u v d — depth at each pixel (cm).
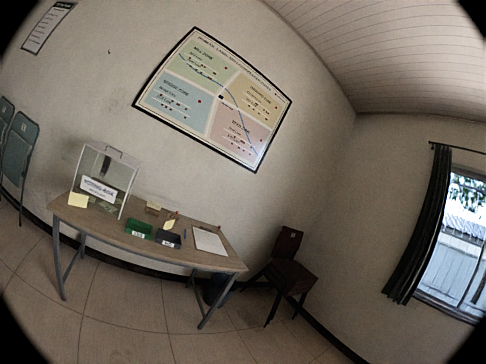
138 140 93.5
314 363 68.6
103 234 46.1
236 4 94.9
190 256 71.1
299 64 140.8
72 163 70.4
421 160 110.2
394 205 124.9
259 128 134.4
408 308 63.0
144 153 97.4
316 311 135.5
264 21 111.7
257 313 129.5
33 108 38.6
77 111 65.1
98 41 56.0
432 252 67.3
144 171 99.7
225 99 115.3
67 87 54.7
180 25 83.0
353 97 182.4
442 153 83.3
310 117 161.2
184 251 72.5
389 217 125.0
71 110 62.0
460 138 66.2
